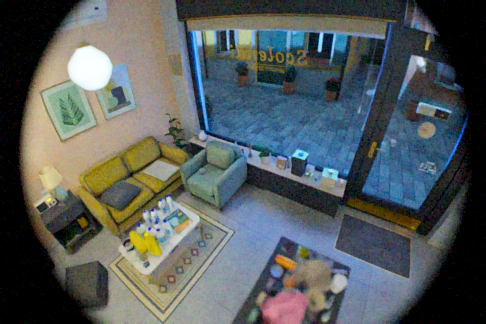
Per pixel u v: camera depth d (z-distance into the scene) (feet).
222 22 7.635
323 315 3.426
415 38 4.746
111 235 7.947
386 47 5.384
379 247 7.231
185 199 9.652
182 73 9.792
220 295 6.156
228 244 7.686
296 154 8.250
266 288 3.881
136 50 8.309
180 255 6.837
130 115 9.051
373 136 6.869
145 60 8.838
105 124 8.142
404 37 5.058
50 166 6.378
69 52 6.082
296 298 3.567
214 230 8.197
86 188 7.683
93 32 6.561
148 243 5.570
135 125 9.430
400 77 5.524
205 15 7.567
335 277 3.778
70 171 7.335
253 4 6.415
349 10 5.096
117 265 6.867
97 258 7.049
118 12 7.066
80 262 6.829
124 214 7.300
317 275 4.104
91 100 7.351
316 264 4.260
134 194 7.711
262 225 8.365
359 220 8.341
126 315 5.485
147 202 8.299
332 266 4.356
